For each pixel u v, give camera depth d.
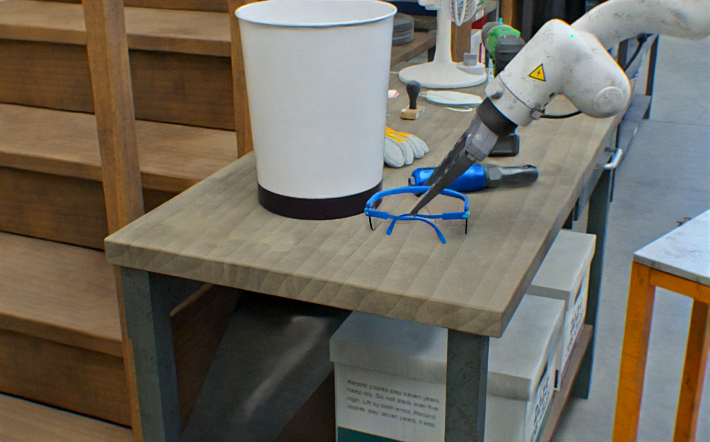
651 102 4.932
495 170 1.488
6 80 2.215
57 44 2.115
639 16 1.245
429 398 1.779
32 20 2.142
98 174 1.808
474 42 3.530
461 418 1.219
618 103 1.209
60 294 1.726
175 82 2.022
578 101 1.211
